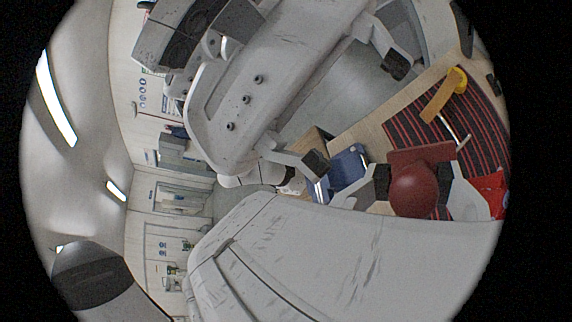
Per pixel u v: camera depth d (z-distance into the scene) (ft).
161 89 5.732
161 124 7.790
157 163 12.455
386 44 0.172
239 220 0.269
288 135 6.981
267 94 0.273
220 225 0.280
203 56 0.370
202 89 0.335
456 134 0.452
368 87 3.750
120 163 8.229
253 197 0.325
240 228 0.245
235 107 0.312
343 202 0.210
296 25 0.221
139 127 7.521
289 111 0.356
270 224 0.219
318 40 0.210
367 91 3.784
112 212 6.789
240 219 0.271
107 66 3.329
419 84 0.736
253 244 0.195
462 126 0.393
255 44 0.278
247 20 0.202
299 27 0.219
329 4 0.177
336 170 1.172
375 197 0.233
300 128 6.352
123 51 3.265
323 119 5.313
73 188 2.531
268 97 0.273
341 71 4.764
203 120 0.362
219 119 0.338
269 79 0.267
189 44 0.168
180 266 10.694
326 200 1.073
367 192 0.223
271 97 0.270
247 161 0.366
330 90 5.180
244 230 0.234
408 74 2.486
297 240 0.166
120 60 3.536
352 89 4.301
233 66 0.312
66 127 1.680
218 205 14.153
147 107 6.404
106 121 5.041
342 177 1.135
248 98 0.285
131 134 7.861
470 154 0.328
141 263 8.474
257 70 0.276
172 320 0.201
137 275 7.521
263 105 0.280
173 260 10.625
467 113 0.330
